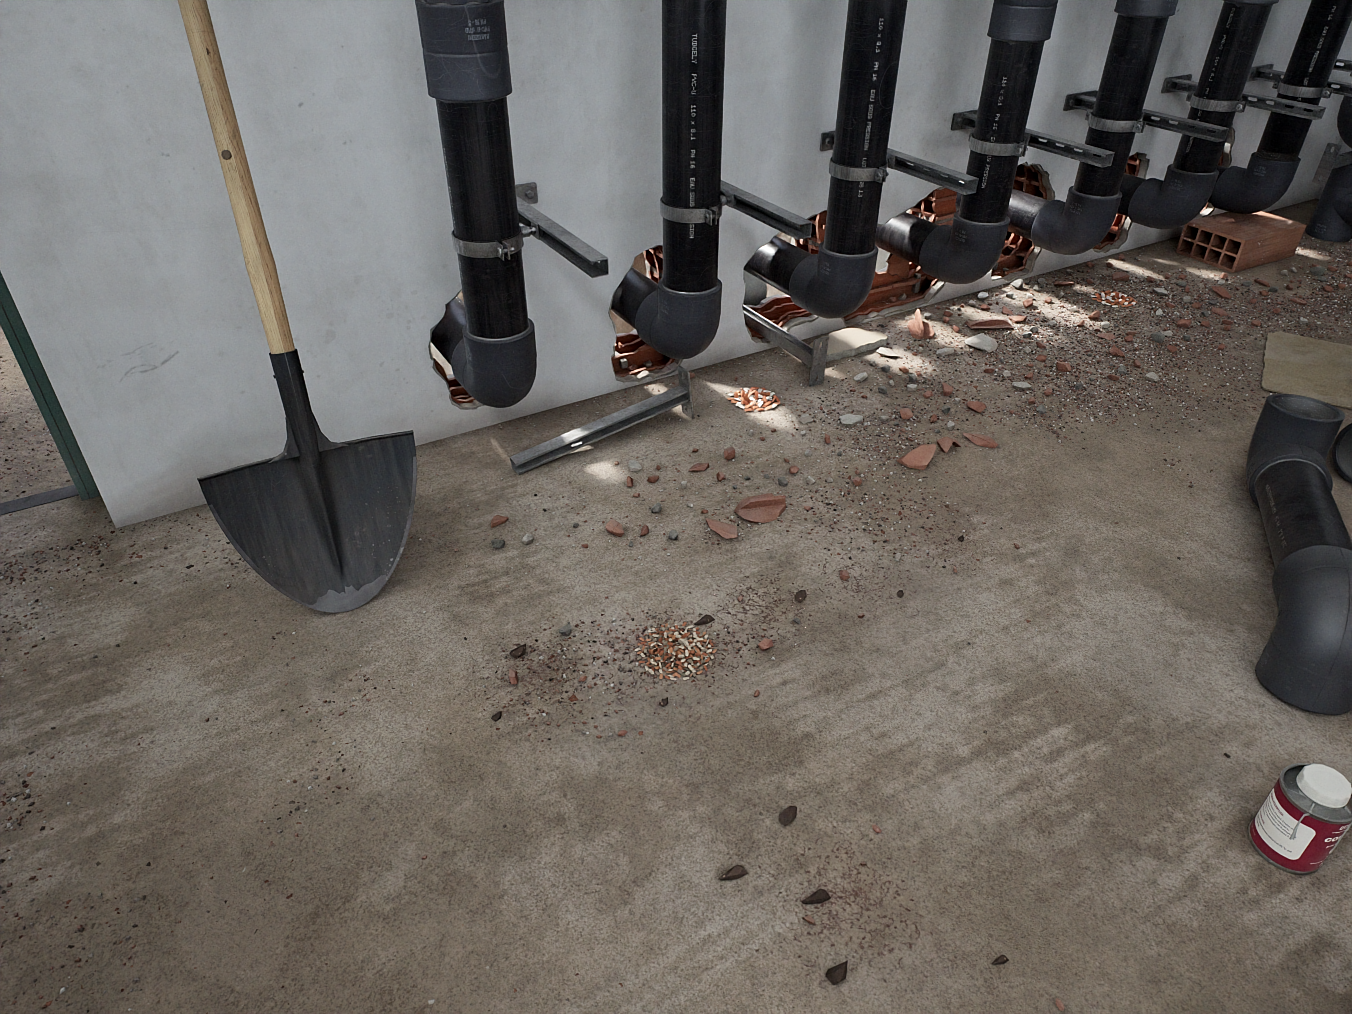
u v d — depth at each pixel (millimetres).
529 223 1650
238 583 1548
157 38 1339
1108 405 2066
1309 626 1288
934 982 1005
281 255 1581
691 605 1508
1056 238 2403
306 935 1045
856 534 1668
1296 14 2720
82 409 1541
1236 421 2010
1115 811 1187
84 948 1031
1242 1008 984
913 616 1489
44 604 1502
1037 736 1287
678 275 1756
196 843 1142
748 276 2412
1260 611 1503
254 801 1193
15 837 1147
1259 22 2248
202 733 1284
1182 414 2034
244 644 1429
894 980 1007
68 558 1600
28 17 1254
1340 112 2825
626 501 1750
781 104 1950
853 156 1828
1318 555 1353
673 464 1853
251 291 1585
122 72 1338
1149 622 1480
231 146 1257
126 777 1222
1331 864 1126
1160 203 2552
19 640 1434
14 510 1713
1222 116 2374
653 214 1924
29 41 1267
